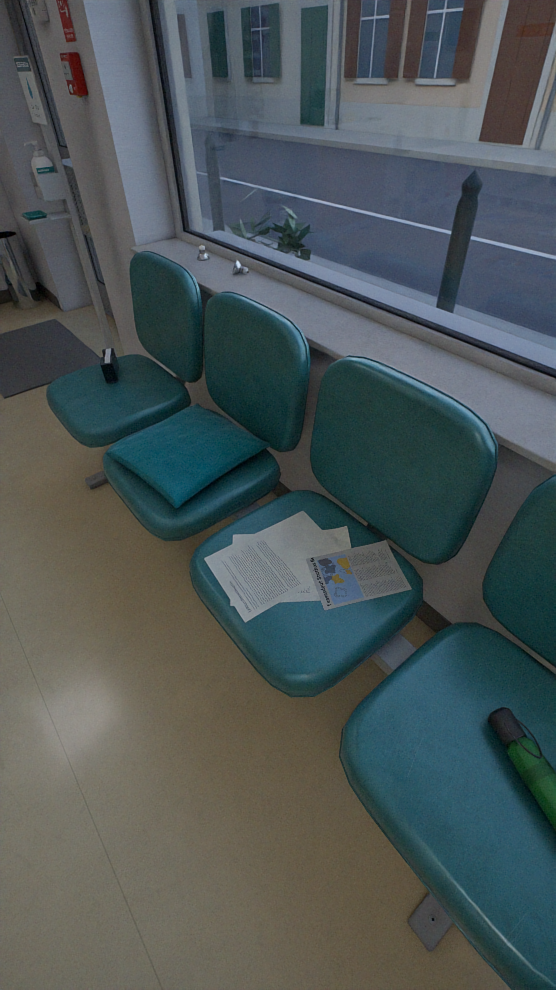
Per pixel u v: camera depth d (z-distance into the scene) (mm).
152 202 1893
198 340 1586
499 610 946
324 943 948
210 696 1322
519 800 755
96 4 1480
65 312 3412
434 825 734
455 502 937
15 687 1353
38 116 1745
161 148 1810
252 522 1216
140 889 1016
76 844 1077
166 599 1565
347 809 1116
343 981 908
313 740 1231
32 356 2893
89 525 1824
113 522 1834
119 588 1602
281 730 1251
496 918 653
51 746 1234
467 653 938
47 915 988
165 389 1723
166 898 1004
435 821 738
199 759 1203
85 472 2063
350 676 1357
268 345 1260
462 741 821
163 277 1597
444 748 813
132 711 1296
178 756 1209
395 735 829
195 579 1111
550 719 842
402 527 1093
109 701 1318
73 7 1517
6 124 2689
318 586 1067
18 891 1018
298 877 1025
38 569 1670
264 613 1019
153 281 1665
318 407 1170
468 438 871
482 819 738
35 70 2560
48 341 3047
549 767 744
